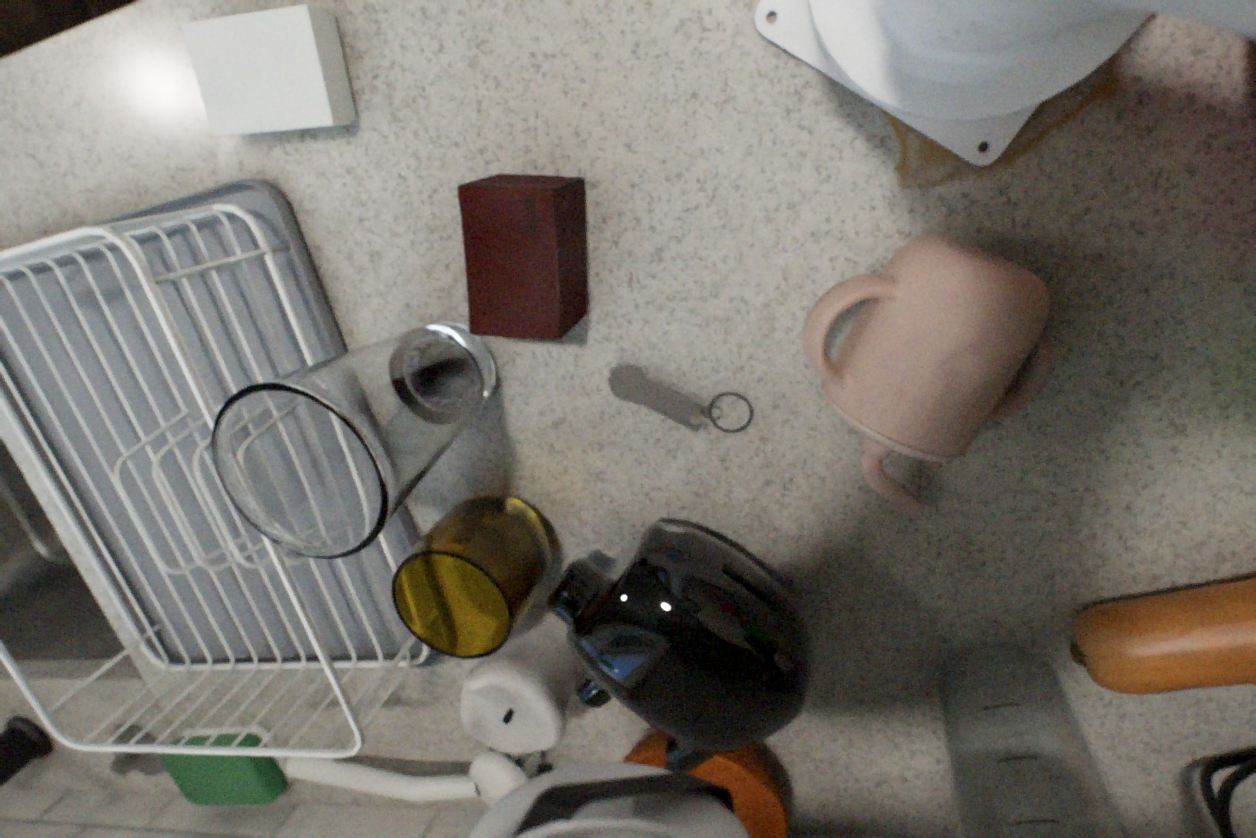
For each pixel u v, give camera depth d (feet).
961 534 1.366
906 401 1.046
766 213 1.222
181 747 1.665
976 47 0.754
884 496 1.301
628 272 1.322
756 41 1.124
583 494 1.539
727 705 1.283
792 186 1.195
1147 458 1.229
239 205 1.457
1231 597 1.192
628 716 1.766
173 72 1.384
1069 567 1.340
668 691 1.300
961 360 1.004
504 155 1.292
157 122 1.435
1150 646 1.216
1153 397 1.189
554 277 1.188
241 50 1.244
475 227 1.183
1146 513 1.266
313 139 1.368
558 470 1.531
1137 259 1.116
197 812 2.323
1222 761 1.394
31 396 1.821
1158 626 1.220
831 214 1.198
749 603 1.301
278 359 1.586
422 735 1.985
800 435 1.366
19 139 1.530
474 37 1.224
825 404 1.330
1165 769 1.460
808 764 1.686
